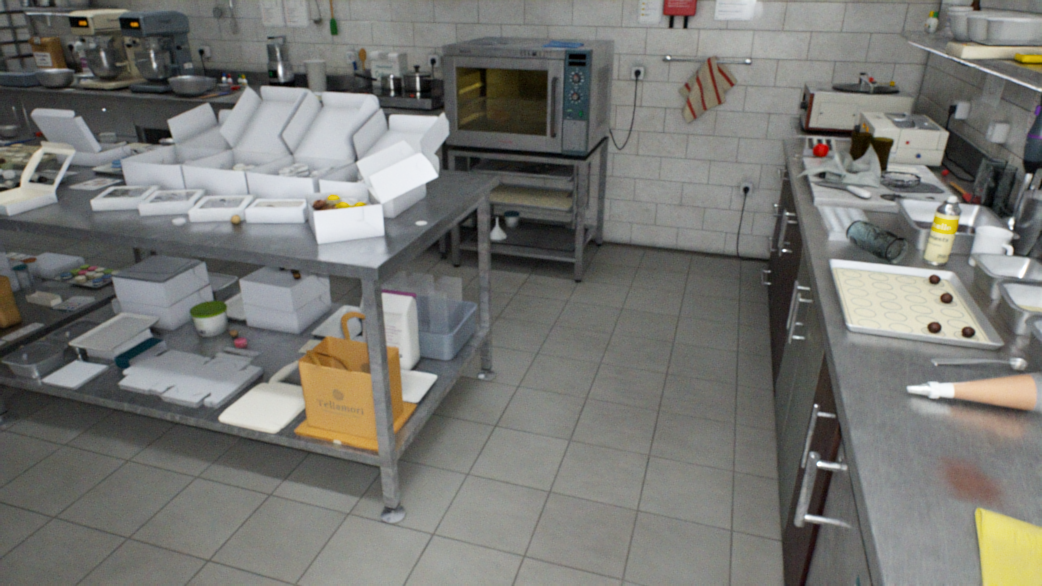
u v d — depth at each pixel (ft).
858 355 4.493
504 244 13.428
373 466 7.956
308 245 6.304
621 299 12.203
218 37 15.760
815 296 5.540
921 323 4.894
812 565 4.903
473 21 13.875
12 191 7.533
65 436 8.445
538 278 13.048
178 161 8.619
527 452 8.211
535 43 12.219
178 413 7.556
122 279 9.210
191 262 9.664
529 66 11.420
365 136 7.910
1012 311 4.796
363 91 13.516
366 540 6.902
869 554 3.032
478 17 13.819
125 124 14.806
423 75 13.398
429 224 6.871
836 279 5.615
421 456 8.129
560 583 6.422
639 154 13.952
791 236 8.838
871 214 7.258
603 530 7.048
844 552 4.029
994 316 5.035
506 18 13.656
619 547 6.837
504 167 13.090
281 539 6.908
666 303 12.062
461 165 13.962
